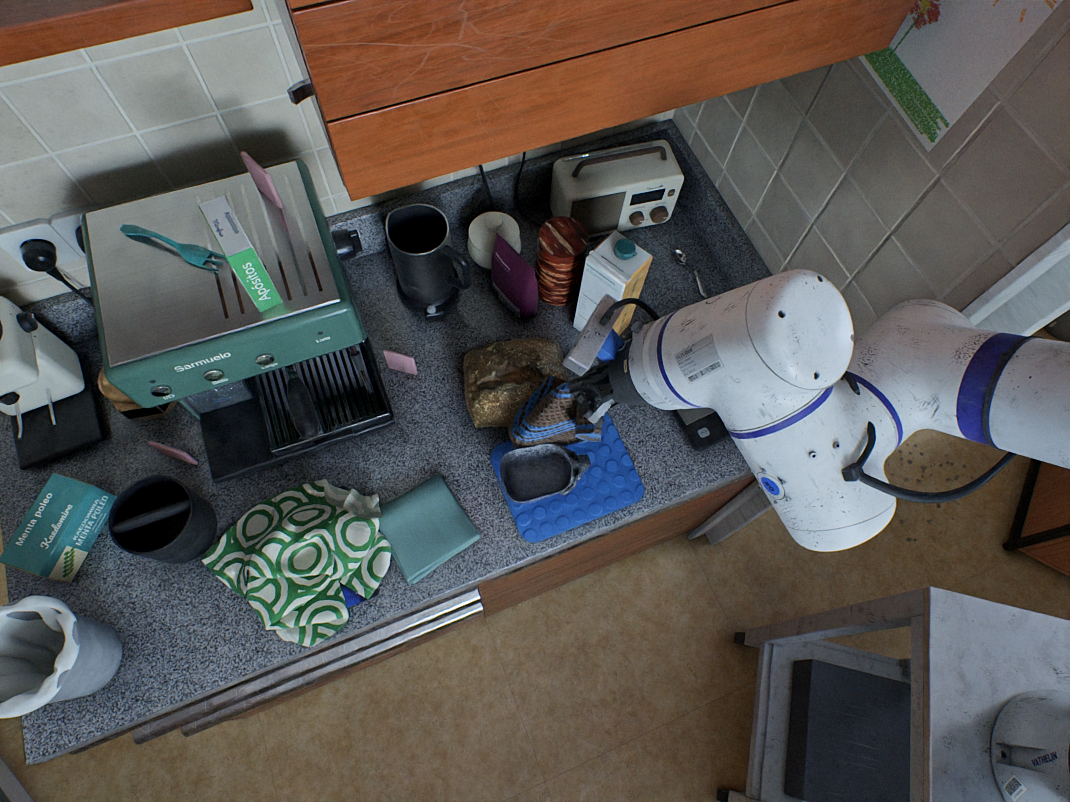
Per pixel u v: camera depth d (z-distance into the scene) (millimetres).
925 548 1882
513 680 1703
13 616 807
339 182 1034
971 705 910
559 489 982
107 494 960
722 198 1134
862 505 576
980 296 721
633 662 1731
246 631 923
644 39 550
